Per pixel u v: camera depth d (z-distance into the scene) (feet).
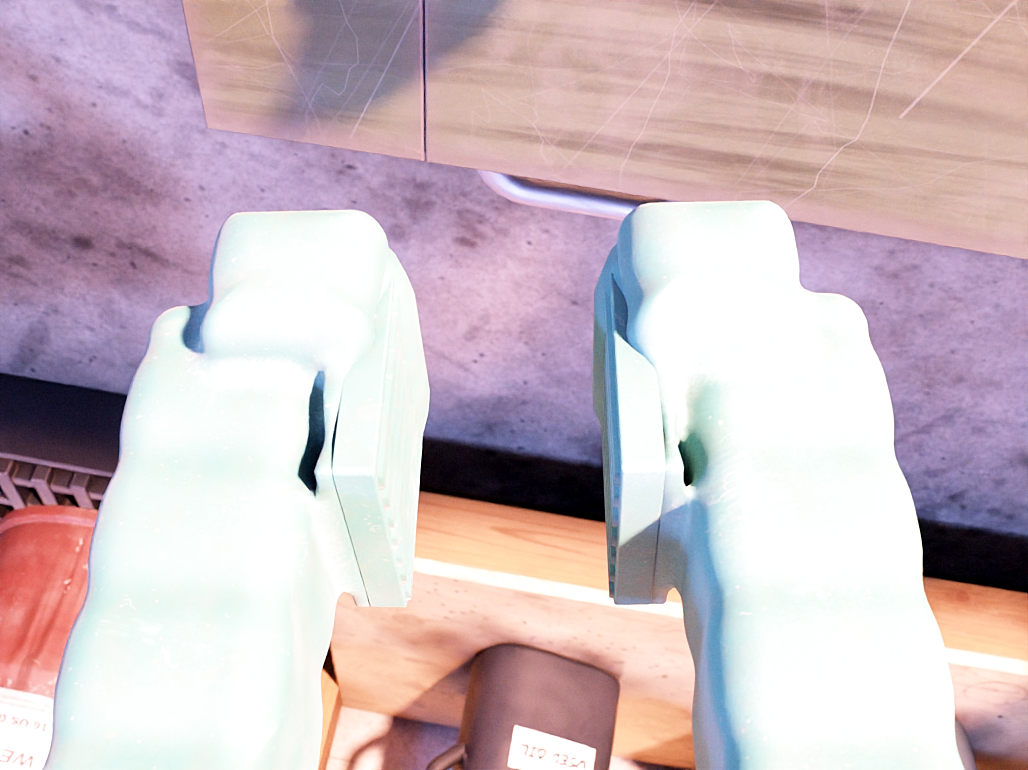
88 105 3.923
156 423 0.541
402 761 6.171
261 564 0.498
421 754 6.196
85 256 4.616
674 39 1.069
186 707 0.459
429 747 6.218
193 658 0.469
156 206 4.295
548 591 4.705
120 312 4.893
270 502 0.513
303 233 0.558
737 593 0.481
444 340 4.674
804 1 1.013
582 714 5.062
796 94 1.096
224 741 0.452
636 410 0.523
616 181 1.228
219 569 0.496
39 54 3.767
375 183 4.007
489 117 1.185
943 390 4.401
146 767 0.445
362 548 0.560
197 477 0.522
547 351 4.619
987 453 4.681
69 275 4.739
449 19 1.093
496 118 1.184
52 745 0.459
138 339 5.037
